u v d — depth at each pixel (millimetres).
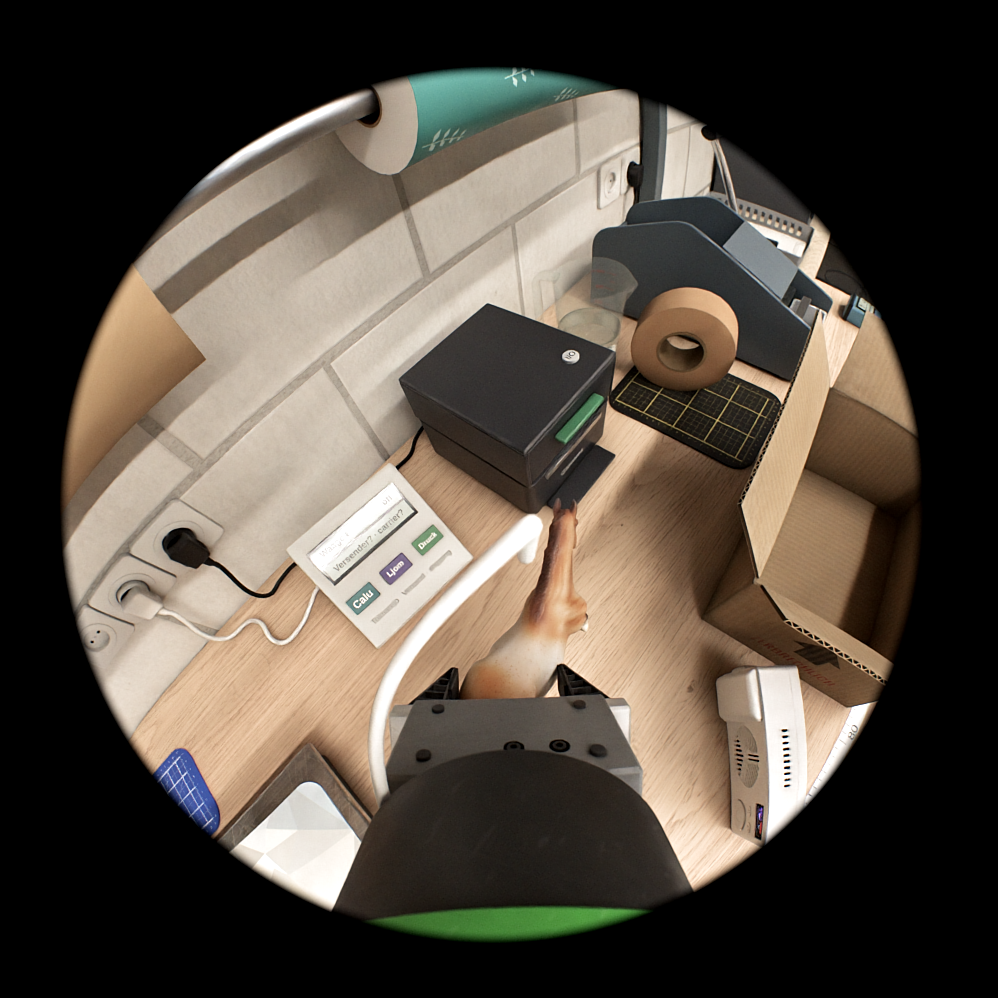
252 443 435
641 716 390
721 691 369
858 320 591
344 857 323
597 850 69
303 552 449
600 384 449
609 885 59
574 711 166
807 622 231
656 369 571
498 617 469
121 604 367
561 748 138
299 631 499
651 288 614
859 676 288
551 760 98
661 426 562
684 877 73
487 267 575
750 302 515
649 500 511
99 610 360
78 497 301
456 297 562
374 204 391
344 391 502
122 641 397
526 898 56
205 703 470
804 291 536
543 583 263
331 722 438
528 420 406
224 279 322
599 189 662
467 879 61
